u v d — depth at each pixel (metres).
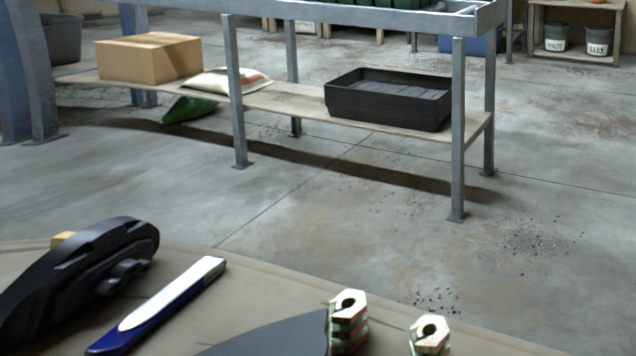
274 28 4.818
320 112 2.043
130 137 2.429
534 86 3.355
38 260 0.338
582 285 1.470
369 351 0.288
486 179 2.096
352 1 1.871
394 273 1.502
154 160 2.190
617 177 2.140
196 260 0.367
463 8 2.033
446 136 1.836
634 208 1.898
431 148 2.378
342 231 1.705
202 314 0.322
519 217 1.824
